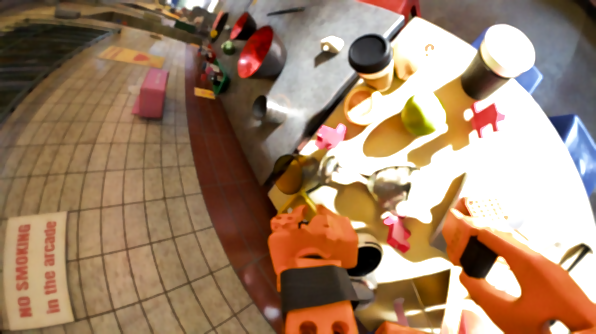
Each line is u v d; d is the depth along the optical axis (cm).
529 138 8.6
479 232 8.2
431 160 19.8
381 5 39.0
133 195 19.7
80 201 9.5
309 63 32.7
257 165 46.3
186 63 73.8
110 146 19.3
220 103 68.3
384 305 23.7
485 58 7.7
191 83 62.4
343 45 27.0
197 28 176.1
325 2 27.9
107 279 7.9
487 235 6.5
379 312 24.2
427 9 53.6
